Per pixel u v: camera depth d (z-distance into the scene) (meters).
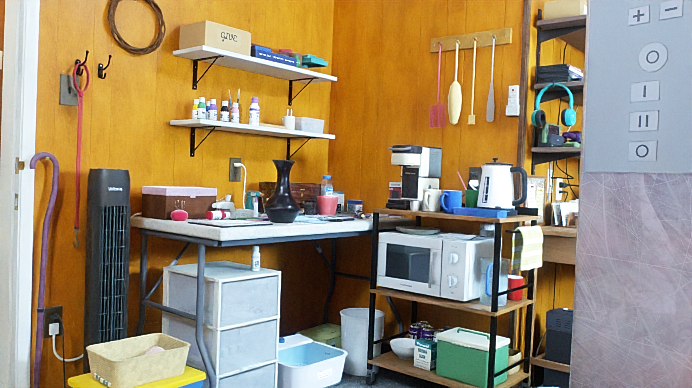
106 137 2.301
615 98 0.506
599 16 0.519
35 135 2.092
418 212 2.449
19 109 2.058
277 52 2.984
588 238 0.528
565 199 2.903
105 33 2.276
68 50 2.168
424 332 2.705
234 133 2.795
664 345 0.471
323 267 3.335
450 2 2.819
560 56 2.896
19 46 2.064
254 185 2.907
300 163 3.151
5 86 2.144
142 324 2.344
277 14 2.971
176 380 1.908
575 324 0.537
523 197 2.401
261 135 2.927
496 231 2.225
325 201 2.804
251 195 2.692
